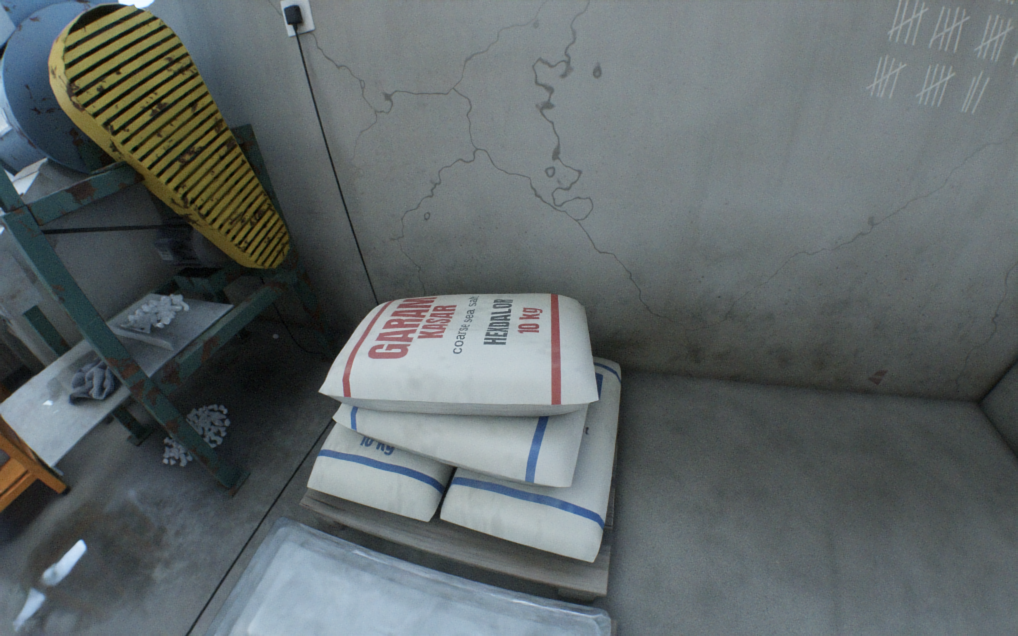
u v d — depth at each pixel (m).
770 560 0.601
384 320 0.710
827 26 0.474
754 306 0.837
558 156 0.764
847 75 0.506
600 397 0.778
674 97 0.630
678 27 0.556
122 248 1.027
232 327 0.817
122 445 0.938
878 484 0.669
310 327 1.389
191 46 0.792
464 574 0.659
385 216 0.979
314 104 0.800
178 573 0.643
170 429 0.668
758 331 0.875
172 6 0.729
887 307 0.724
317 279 1.209
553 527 0.576
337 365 0.637
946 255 0.606
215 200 0.699
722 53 0.559
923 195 0.564
